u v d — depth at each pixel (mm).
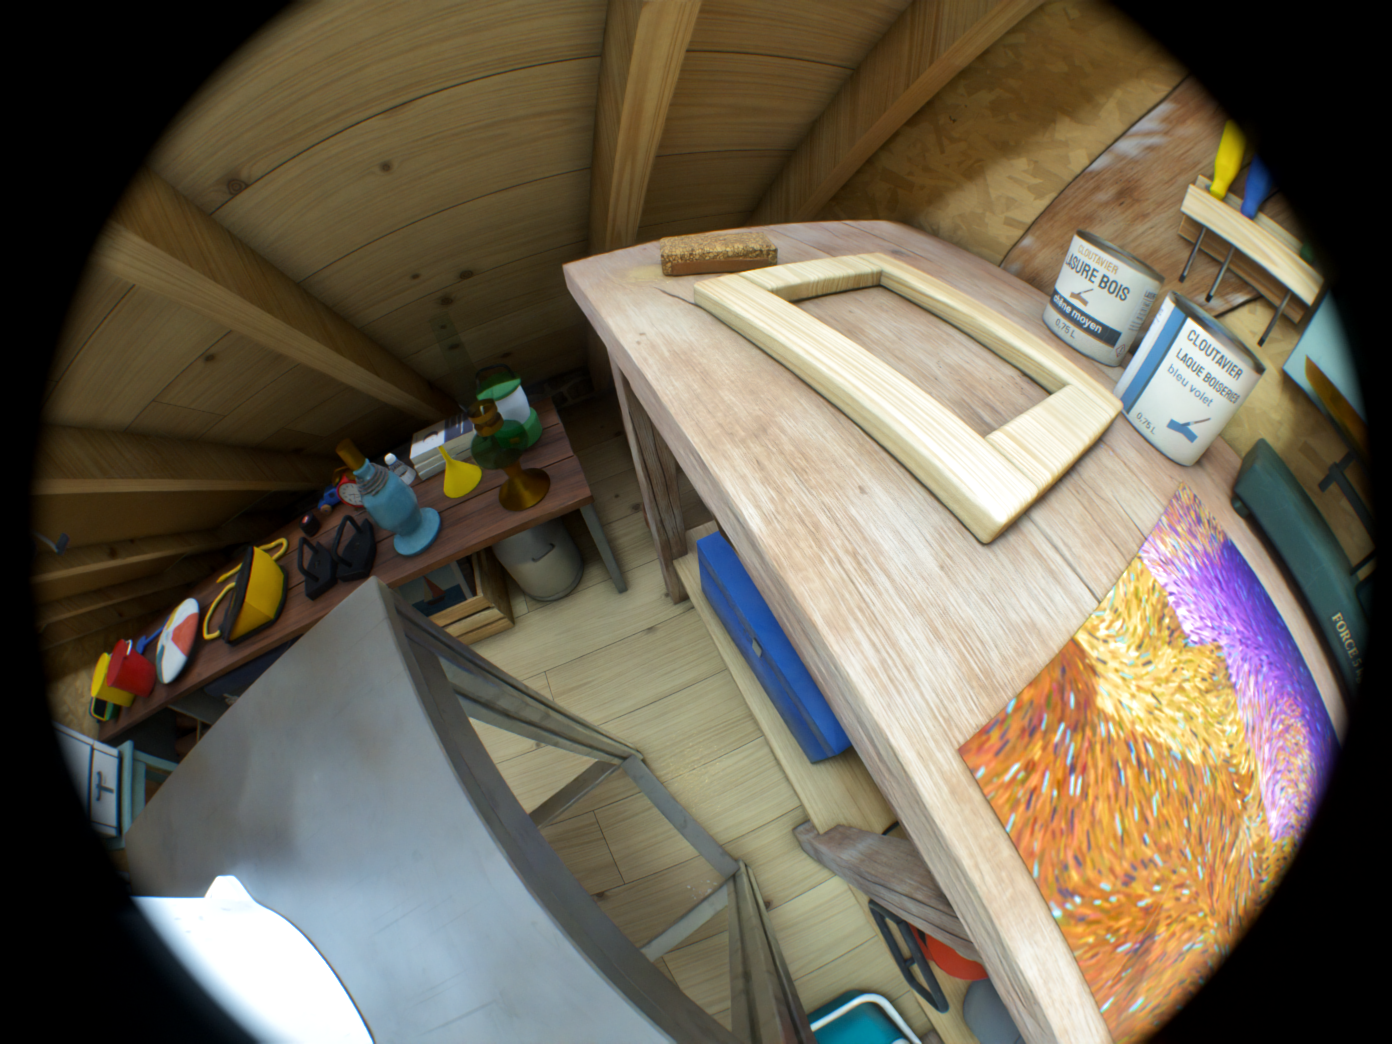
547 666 1019
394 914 101
